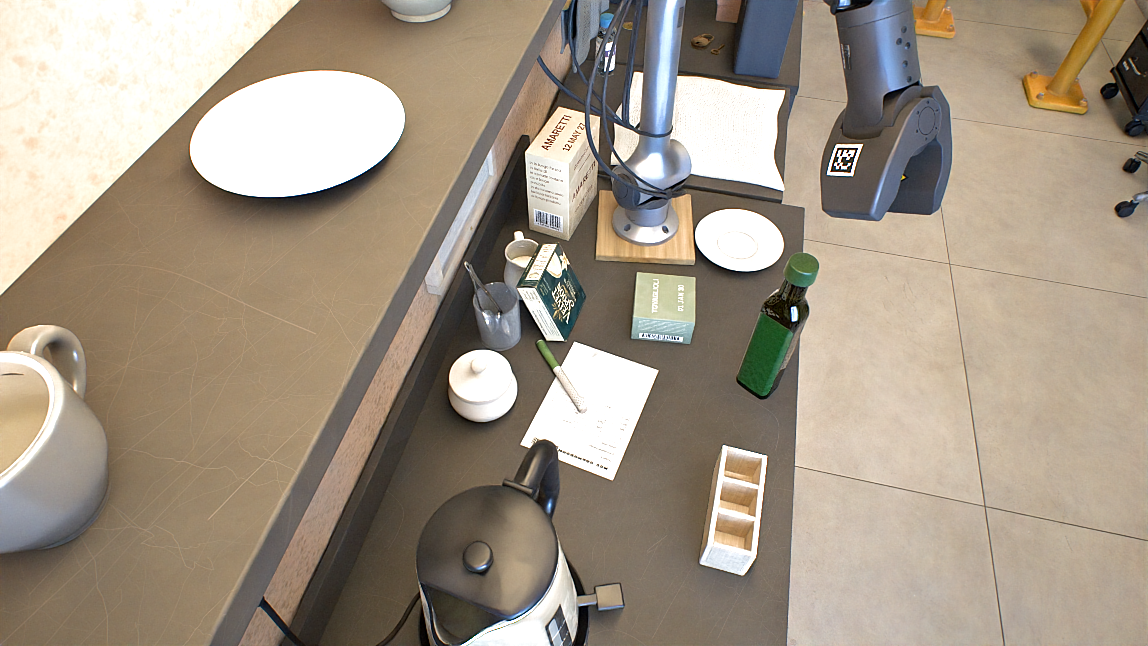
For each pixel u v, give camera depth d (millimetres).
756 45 1343
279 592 641
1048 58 3137
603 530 790
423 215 351
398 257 333
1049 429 1899
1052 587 1625
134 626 225
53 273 325
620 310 999
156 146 387
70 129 338
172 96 399
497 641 545
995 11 3415
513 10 487
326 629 720
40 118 322
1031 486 1791
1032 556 1673
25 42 307
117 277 324
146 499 253
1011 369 2028
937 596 1613
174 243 338
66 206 344
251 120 385
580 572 760
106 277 324
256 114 388
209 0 413
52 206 337
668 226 1068
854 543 1694
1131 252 2341
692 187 1179
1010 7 3443
